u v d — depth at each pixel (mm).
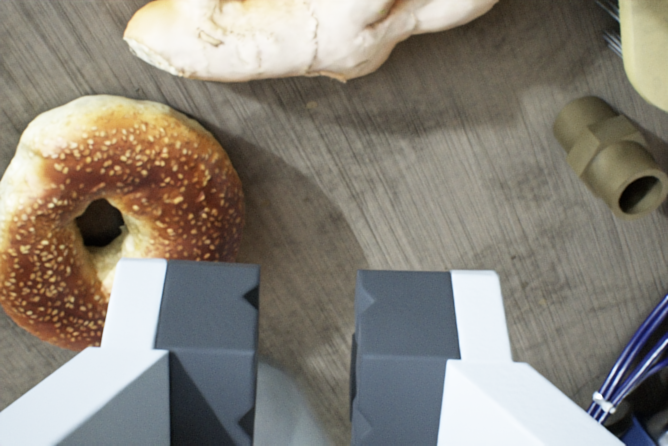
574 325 701
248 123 560
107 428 136
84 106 518
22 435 130
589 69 603
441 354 144
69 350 600
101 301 553
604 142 587
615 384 717
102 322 555
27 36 504
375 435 149
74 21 507
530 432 134
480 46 576
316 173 587
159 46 497
